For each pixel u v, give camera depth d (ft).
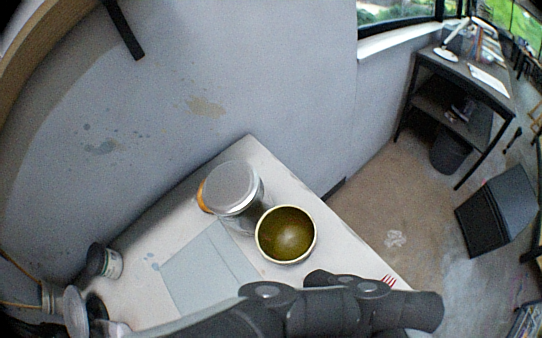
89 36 0.464
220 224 1.205
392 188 3.916
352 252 0.946
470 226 2.574
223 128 1.482
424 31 2.422
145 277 1.062
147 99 0.958
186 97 1.128
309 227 0.965
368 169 4.325
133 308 0.920
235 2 0.863
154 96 0.978
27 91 0.290
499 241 1.649
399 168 4.140
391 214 3.605
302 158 2.487
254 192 0.794
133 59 0.746
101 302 0.920
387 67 2.378
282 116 1.798
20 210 0.448
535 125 3.031
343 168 3.641
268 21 1.081
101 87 0.703
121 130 0.947
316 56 1.542
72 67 0.491
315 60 1.569
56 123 0.570
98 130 0.827
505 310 1.180
